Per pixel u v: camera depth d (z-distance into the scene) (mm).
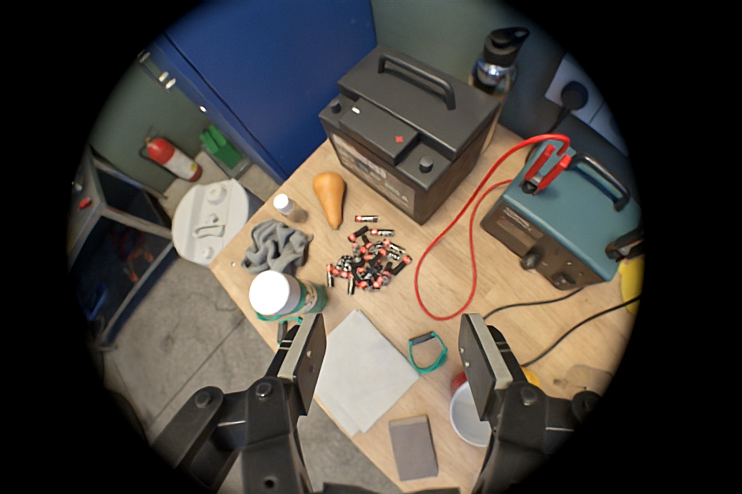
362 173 507
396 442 395
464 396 414
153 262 1478
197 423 63
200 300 1570
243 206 878
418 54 543
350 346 473
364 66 404
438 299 468
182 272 1655
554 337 409
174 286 1641
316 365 103
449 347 443
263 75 454
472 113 342
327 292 504
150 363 1534
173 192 1866
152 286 1683
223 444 71
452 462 391
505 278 453
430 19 442
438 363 433
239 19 350
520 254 438
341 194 528
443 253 487
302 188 589
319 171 591
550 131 384
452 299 463
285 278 340
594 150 401
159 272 1699
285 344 100
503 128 527
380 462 414
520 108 465
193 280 1619
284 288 335
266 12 371
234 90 433
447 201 512
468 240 484
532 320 425
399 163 372
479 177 511
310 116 614
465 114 344
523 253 427
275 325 518
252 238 552
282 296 332
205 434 62
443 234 459
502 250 466
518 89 434
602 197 322
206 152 1869
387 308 482
